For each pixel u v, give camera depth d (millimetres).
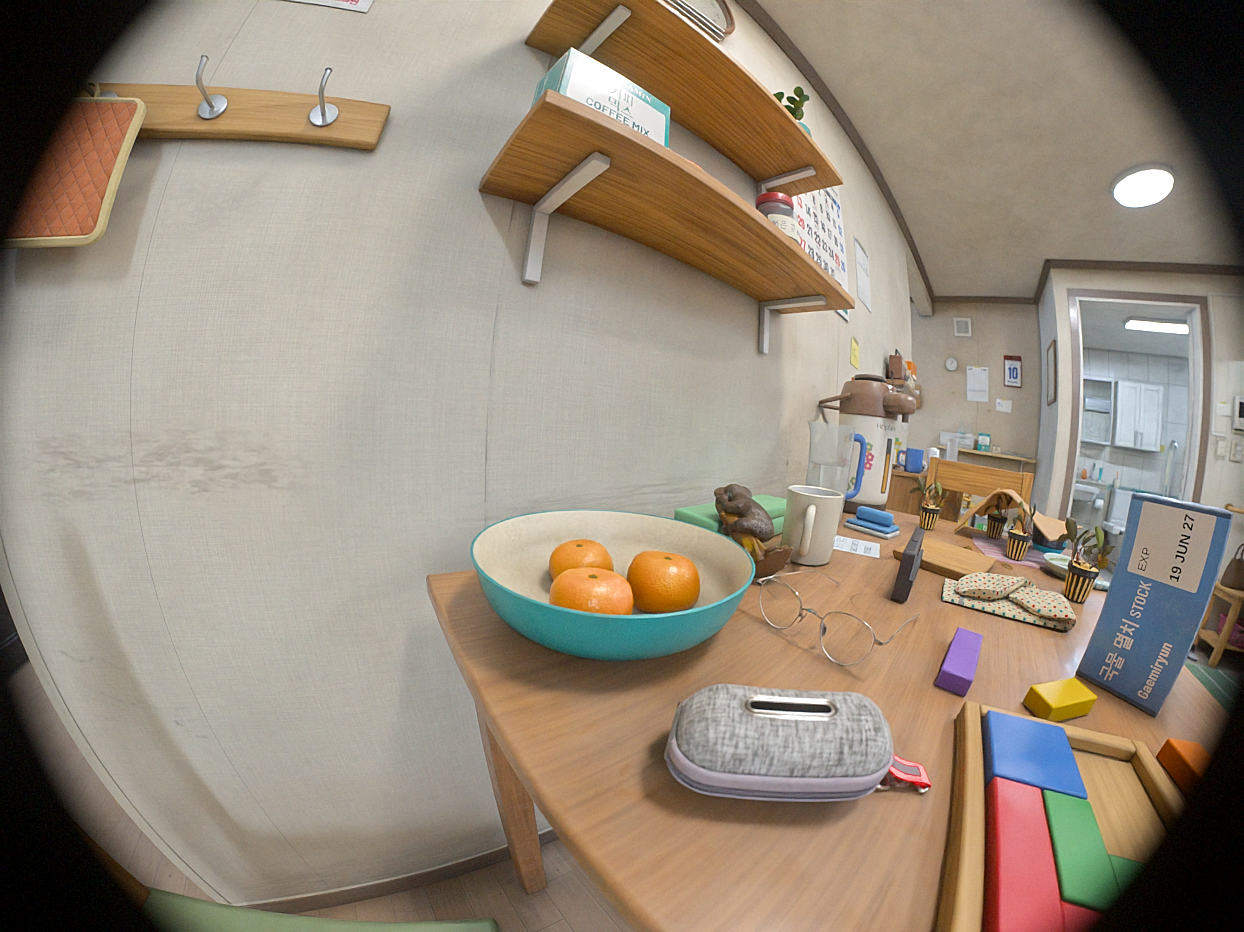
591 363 456
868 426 713
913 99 696
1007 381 1932
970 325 2155
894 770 110
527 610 203
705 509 509
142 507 153
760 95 370
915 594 331
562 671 223
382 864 304
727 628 290
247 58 110
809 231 765
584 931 317
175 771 133
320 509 286
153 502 162
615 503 510
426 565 362
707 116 446
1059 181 613
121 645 122
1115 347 1460
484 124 307
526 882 373
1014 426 1917
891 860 69
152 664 145
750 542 397
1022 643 190
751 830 103
